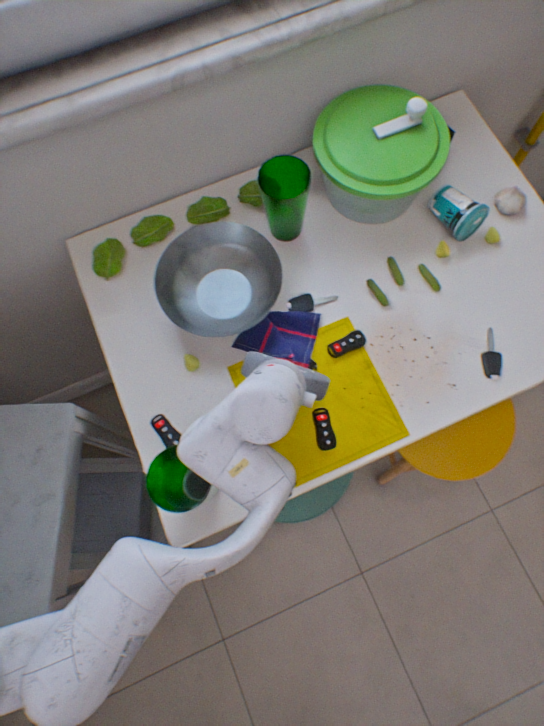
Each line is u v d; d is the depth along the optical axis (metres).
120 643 0.442
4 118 0.651
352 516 1.453
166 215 0.914
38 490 0.660
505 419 1.073
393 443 0.774
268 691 1.319
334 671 1.330
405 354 0.819
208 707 1.312
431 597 1.380
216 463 0.516
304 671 1.331
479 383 0.800
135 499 1.240
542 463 1.486
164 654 1.352
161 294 0.801
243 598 1.391
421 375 0.807
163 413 0.798
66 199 0.832
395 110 0.804
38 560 0.632
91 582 0.466
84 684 0.424
